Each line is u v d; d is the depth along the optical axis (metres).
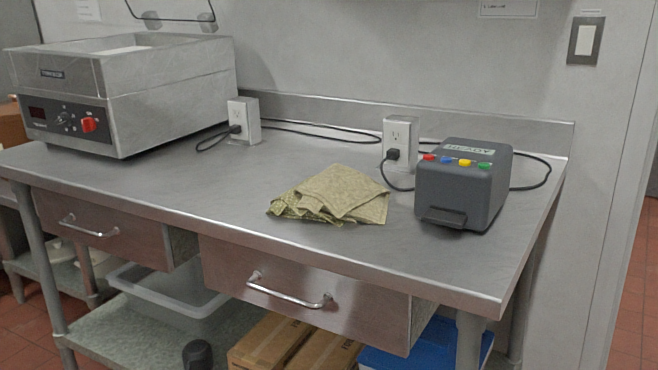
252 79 1.849
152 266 1.334
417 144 1.320
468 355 0.939
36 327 2.236
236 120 1.543
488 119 1.439
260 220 1.090
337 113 1.683
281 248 1.015
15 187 1.564
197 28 1.896
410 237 1.004
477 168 0.963
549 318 1.589
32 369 2.001
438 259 0.926
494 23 1.372
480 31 1.397
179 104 1.558
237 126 1.525
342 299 1.035
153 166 1.415
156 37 1.782
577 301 1.525
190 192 1.240
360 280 0.993
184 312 1.653
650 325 2.139
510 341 1.583
